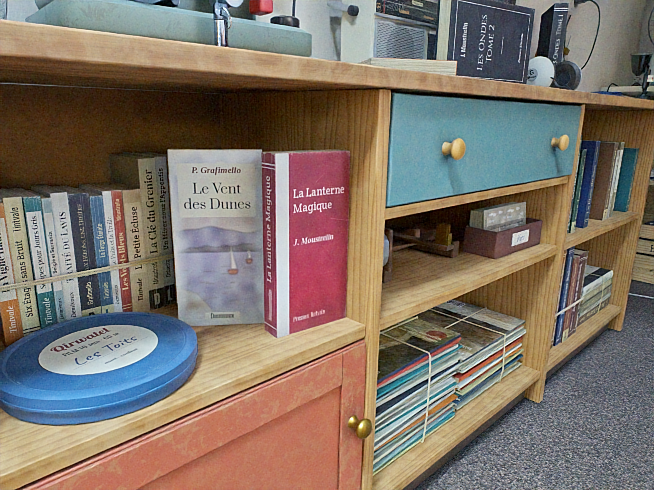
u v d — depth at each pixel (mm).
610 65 2091
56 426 436
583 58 1880
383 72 553
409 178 648
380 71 549
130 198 642
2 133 620
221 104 820
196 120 800
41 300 590
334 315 667
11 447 408
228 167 599
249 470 559
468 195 778
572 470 965
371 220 622
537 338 1163
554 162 965
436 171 689
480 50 909
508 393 1075
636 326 1647
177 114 776
